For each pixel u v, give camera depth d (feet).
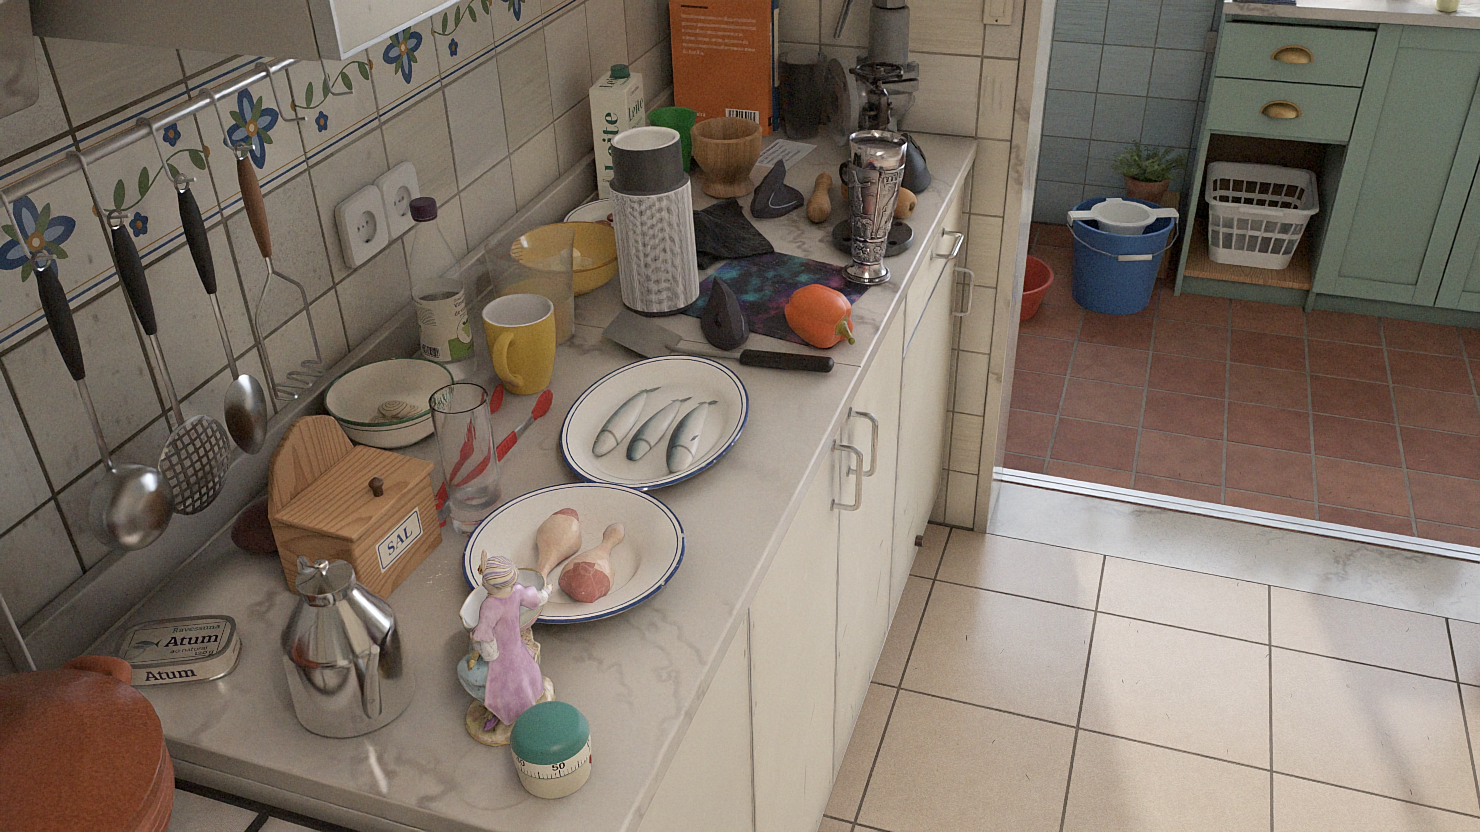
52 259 3.673
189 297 4.227
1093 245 11.485
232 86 4.005
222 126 3.970
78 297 3.784
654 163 5.354
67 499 3.867
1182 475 9.618
